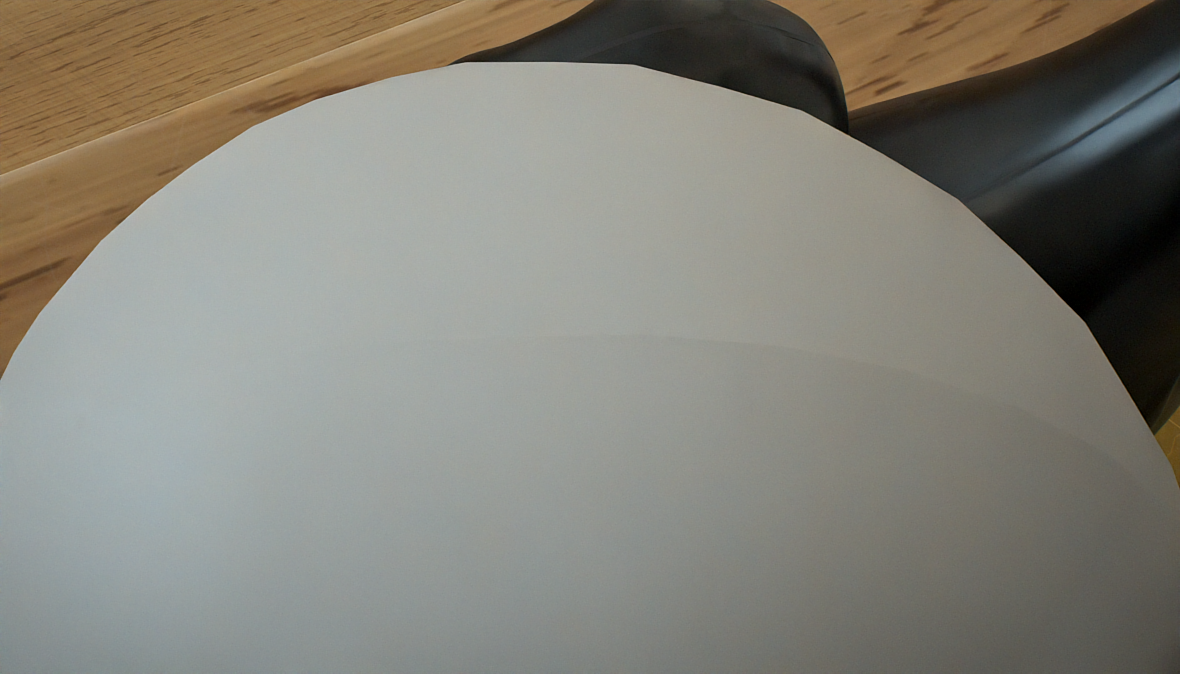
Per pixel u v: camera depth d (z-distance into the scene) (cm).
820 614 15.9
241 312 16.2
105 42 164.8
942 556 16.3
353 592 15.6
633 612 15.6
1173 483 18.7
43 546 16.2
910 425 16.4
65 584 16.1
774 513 15.9
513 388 15.9
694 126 17.4
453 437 15.7
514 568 15.6
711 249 16.5
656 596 15.6
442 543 15.6
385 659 15.5
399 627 15.5
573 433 15.8
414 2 174.5
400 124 17.3
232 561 15.7
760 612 15.7
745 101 18.2
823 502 16.0
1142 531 17.6
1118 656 17.0
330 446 15.7
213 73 166.4
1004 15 52.3
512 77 17.8
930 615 16.1
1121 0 53.6
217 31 168.1
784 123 18.0
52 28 164.0
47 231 42.7
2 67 161.4
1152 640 17.4
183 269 16.5
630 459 15.8
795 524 15.9
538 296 16.1
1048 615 16.6
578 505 15.7
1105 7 53.3
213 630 15.7
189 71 165.9
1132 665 17.1
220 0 169.3
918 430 16.4
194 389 16.0
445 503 15.6
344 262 16.3
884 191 17.7
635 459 15.8
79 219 43.0
